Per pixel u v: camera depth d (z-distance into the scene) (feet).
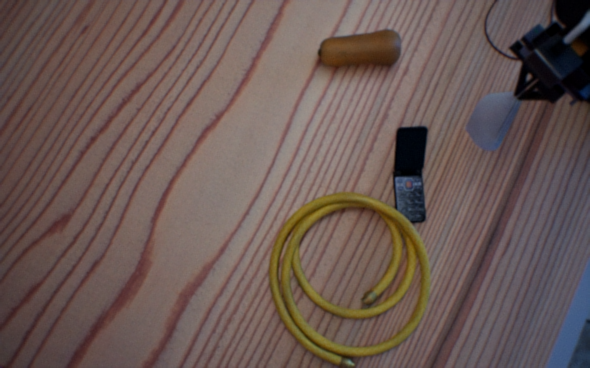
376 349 2.839
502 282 2.939
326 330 2.901
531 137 3.068
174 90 3.119
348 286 2.938
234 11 3.196
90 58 3.151
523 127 3.078
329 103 3.104
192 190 3.025
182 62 3.146
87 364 2.876
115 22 3.187
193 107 3.102
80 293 2.936
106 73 3.136
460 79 3.124
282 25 3.181
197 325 2.907
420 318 2.868
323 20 3.185
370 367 2.870
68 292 2.937
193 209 3.008
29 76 3.135
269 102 3.106
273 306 2.922
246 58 3.149
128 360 2.879
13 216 3.004
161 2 3.206
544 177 3.031
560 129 3.075
